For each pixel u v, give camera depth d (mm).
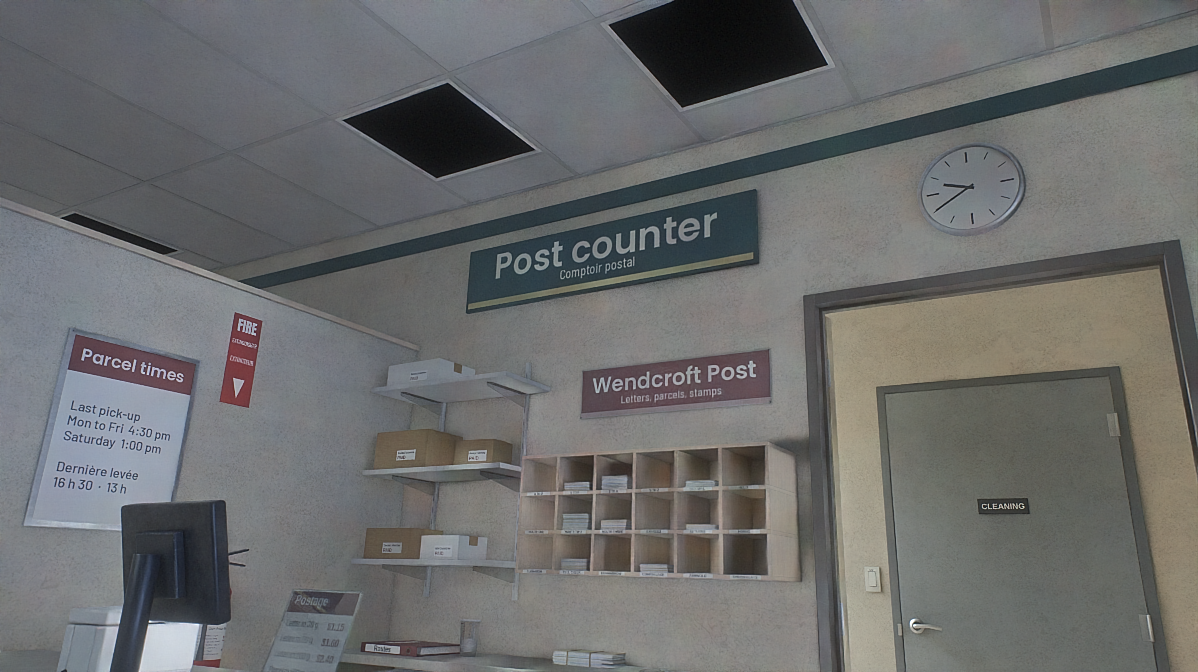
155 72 3032
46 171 3823
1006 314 4023
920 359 4174
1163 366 3645
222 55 2916
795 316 2969
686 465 2814
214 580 1368
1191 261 2396
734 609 2805
